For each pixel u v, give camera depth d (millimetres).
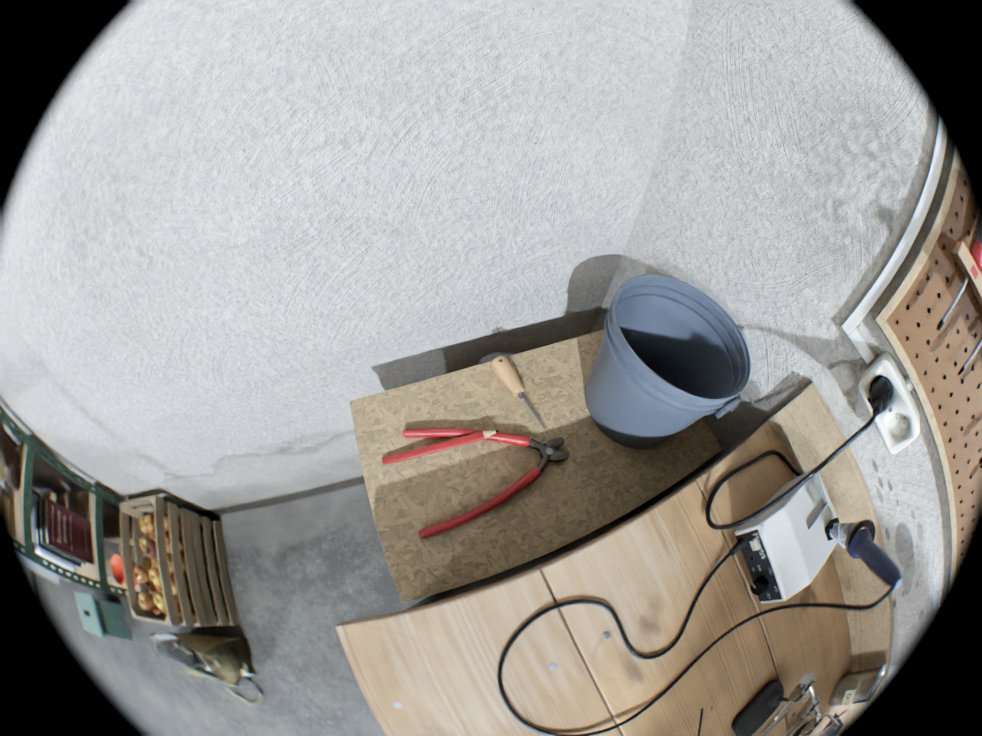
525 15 222
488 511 405
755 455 338
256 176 275
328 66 212
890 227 123
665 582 252
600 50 277
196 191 241
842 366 246
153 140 151
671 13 215
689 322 462
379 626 221
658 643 210
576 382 548
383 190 371
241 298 392
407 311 563
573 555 275
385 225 415
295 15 139
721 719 119
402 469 442
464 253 509
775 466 326
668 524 291
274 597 809
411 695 178
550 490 435
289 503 1052
